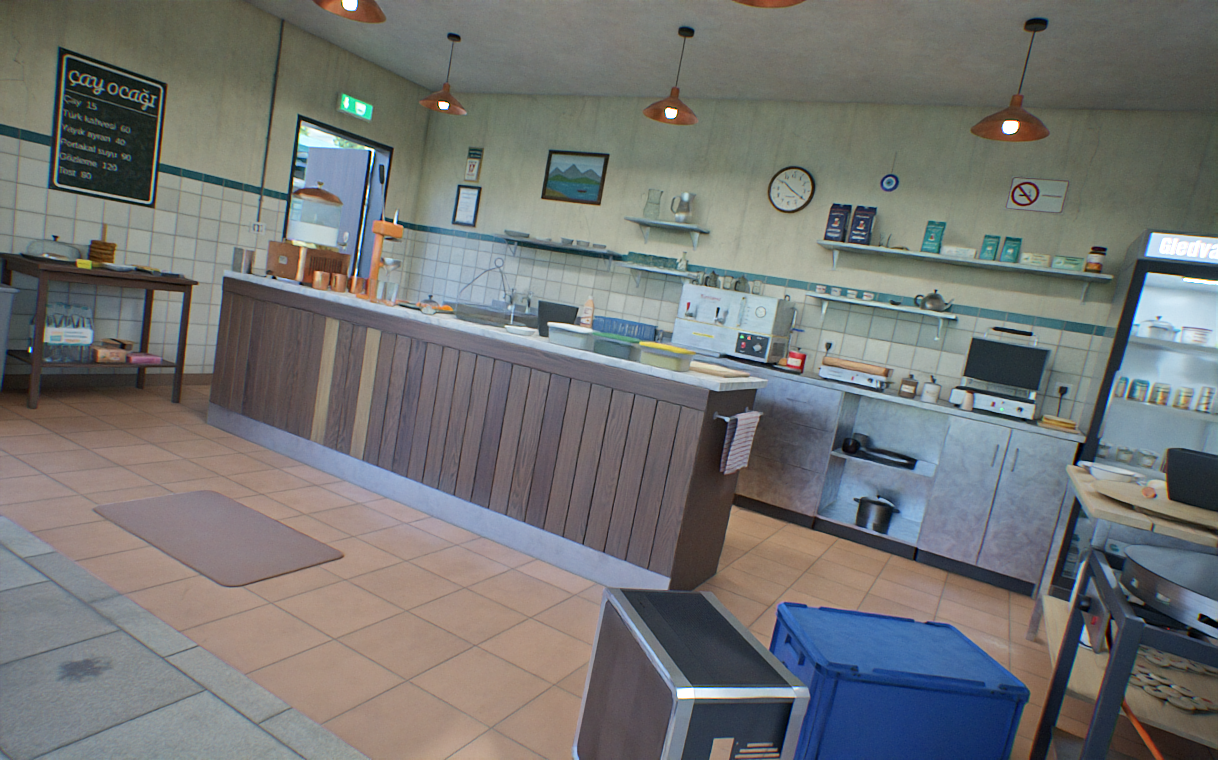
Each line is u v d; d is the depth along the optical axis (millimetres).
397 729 1801
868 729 1902
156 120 4584
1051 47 3396
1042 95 3995
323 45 5464
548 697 2063
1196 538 2015
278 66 5177
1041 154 4193
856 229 4520
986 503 3820
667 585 2794
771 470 4399
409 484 3455
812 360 4883
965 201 4397
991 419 3782
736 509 4490
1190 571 1628
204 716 1719
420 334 3395
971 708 1917
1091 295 4088
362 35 5186
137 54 4415
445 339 3320
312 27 5208
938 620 3205
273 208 5417
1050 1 2983
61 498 2822
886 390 4394
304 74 5385
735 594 3094
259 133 5190
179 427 4079
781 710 1419
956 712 1915
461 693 2006
